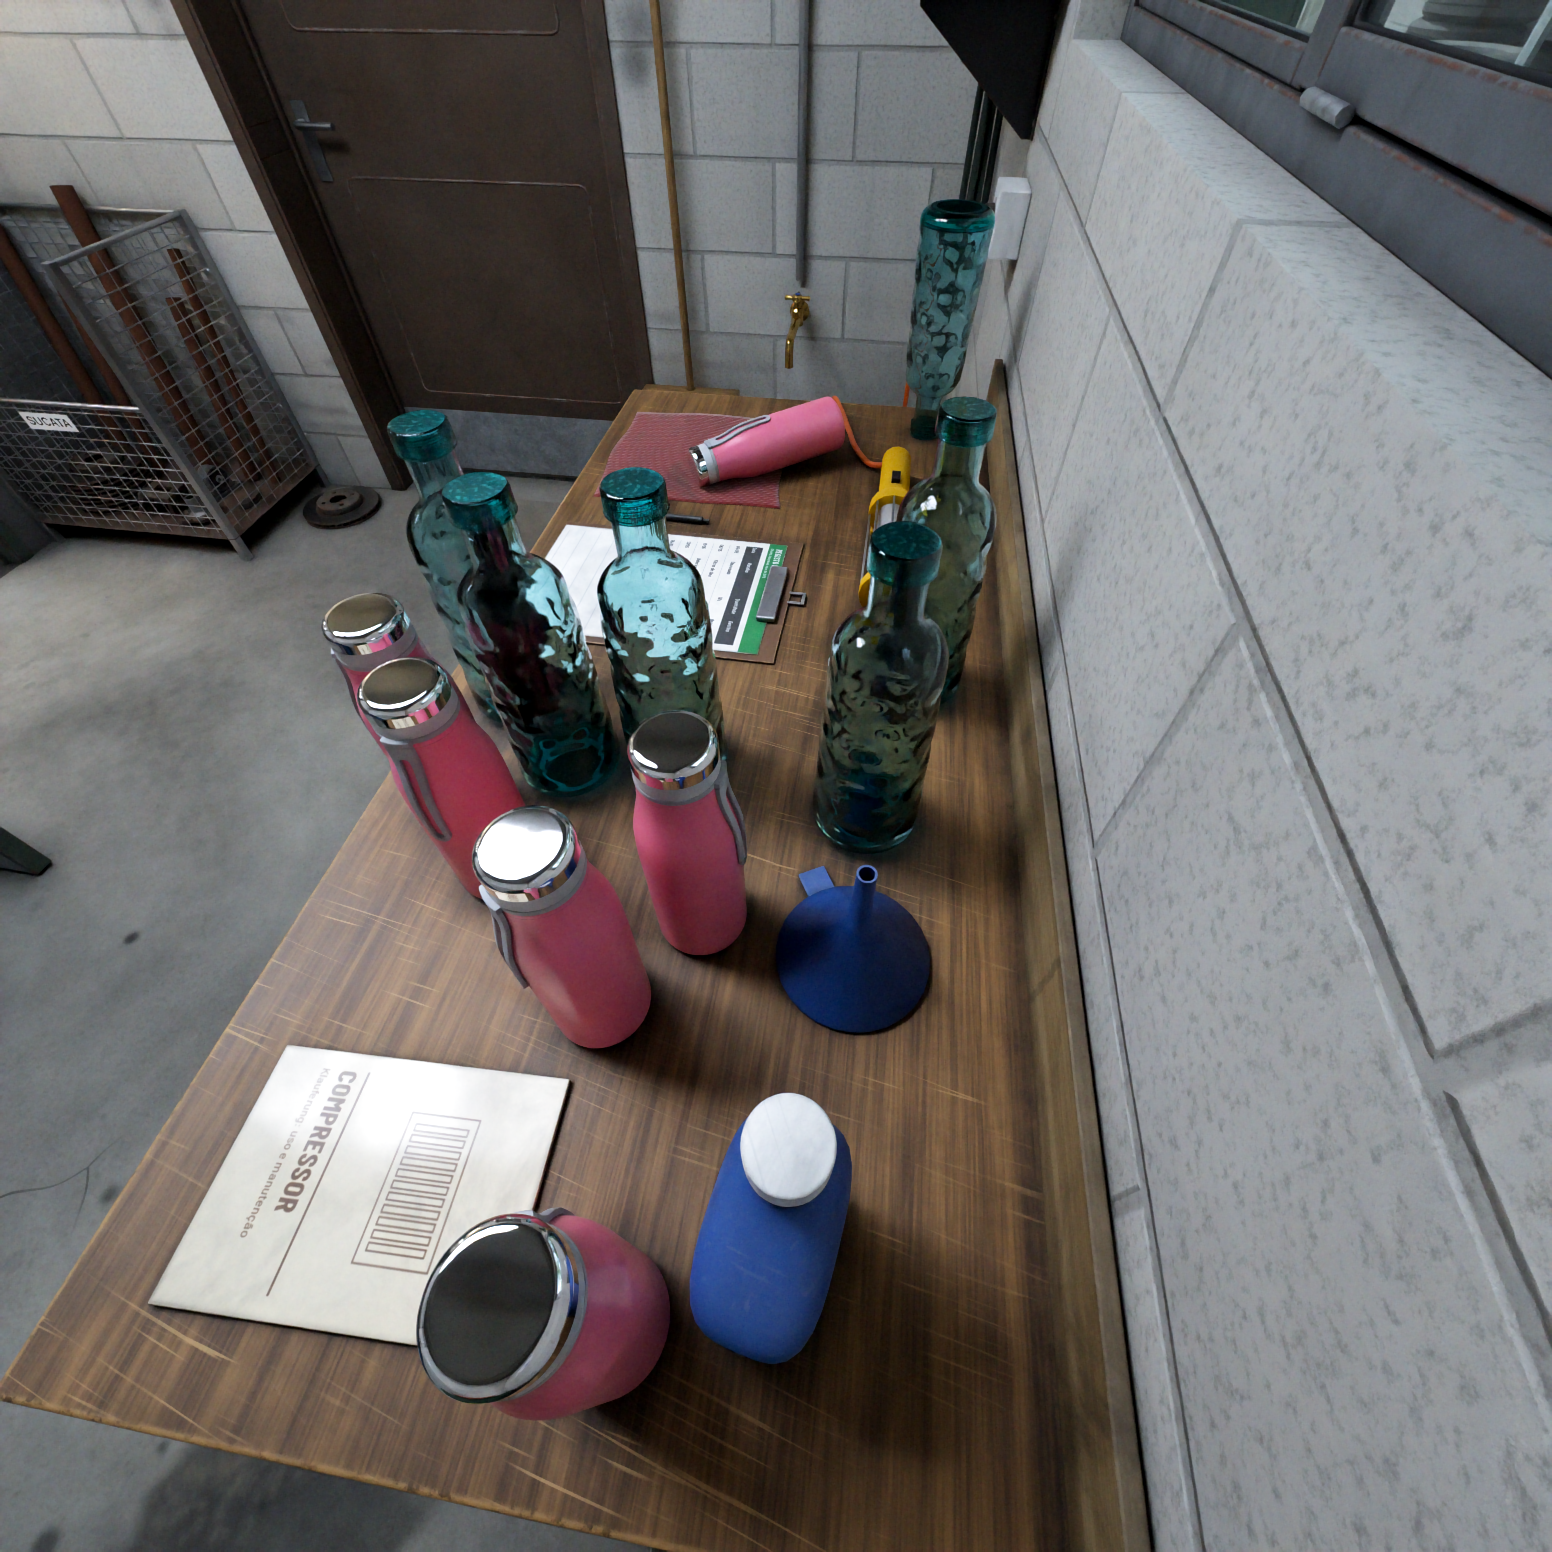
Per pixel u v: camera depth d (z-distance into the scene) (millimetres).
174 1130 478
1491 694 192
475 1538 959
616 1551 951
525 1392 246
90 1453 1012
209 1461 1006
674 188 1800
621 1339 296
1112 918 431
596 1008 453
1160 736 394
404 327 2371
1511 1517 163
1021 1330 410
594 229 2074
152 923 1539
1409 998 207
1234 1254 275
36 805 1742
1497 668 191
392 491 2669
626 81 1695
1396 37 358
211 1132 477
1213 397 376
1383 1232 207
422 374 2485
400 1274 424
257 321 2268
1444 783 204
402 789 477
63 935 1521
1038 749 587
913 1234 440
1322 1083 239
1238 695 318
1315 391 287
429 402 2561
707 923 511
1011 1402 391
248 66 1862
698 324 2082
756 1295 285
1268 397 322
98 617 2201
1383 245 339
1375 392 251
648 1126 479
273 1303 415
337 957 557
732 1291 287
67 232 2146
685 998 535
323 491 2670
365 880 600
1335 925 241
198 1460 1007
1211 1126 301
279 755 1842
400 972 549
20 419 2335
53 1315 416
